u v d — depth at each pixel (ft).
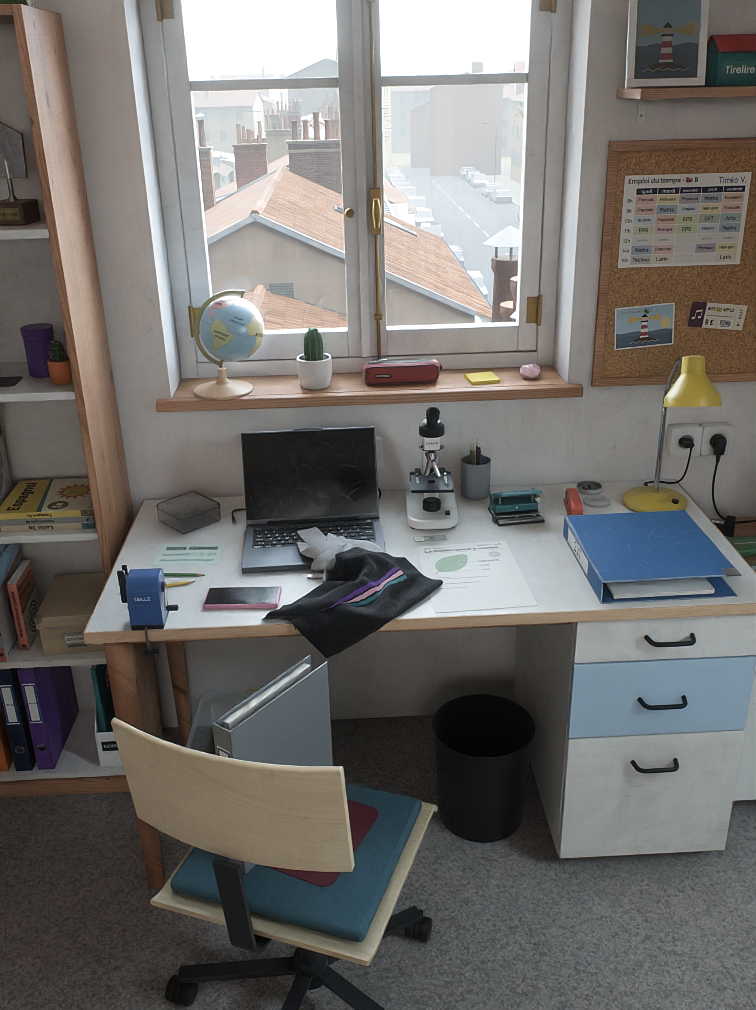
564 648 6.727
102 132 6.878
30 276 7.172
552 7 7.159
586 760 6.828
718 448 7.899
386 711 9.123
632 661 6.509
